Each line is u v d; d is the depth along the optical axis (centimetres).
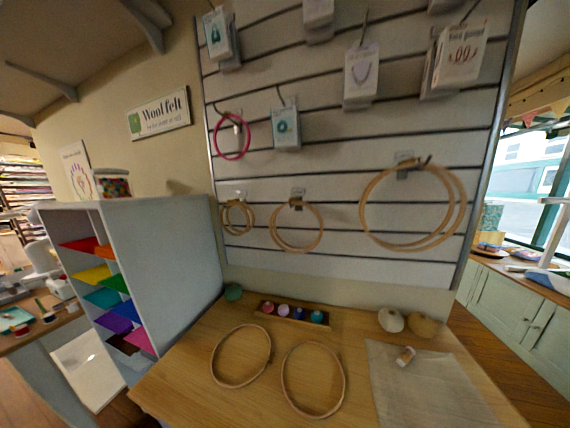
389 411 27.7
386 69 34.9
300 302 60.5
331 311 55.0
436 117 34.4
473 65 25.5
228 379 34.7
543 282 86.0
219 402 30.3
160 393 31.6
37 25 43.6
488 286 114.2
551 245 94.3
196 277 56.8
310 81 40.4
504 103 31.2
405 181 40.0
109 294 55.3
